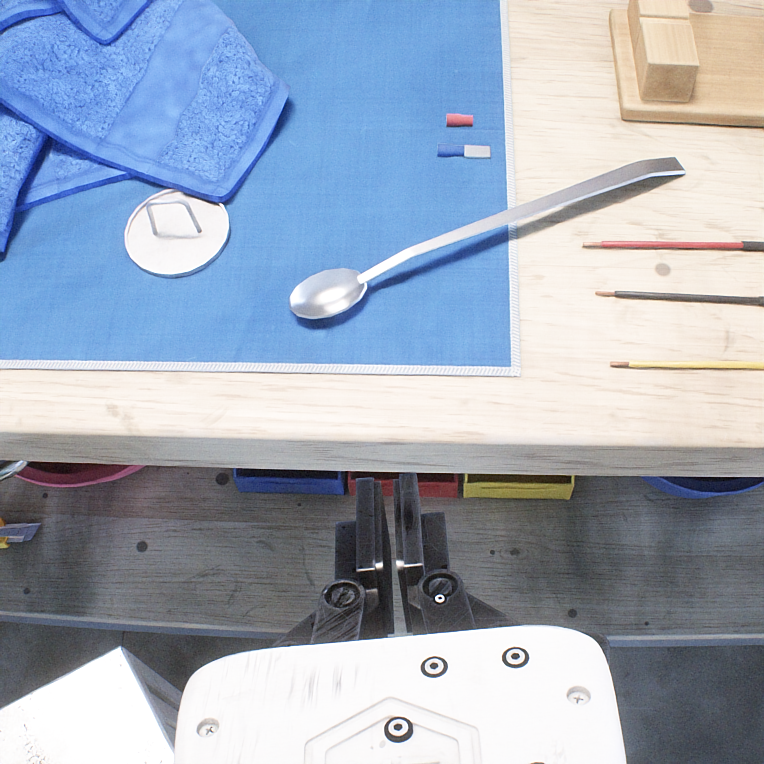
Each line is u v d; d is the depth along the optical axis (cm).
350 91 48.6
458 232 43.2
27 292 44.5
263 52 50.1
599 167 46.2
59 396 42.3
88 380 42.6
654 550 100.0
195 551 102.2
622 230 44.6
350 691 22.8
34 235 45.8
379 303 43.3
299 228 45.2
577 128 47.2
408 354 42.2
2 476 51.6
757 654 118.6
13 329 43.7
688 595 97.8
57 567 102.0
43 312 44.0
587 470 42.9
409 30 50.3
